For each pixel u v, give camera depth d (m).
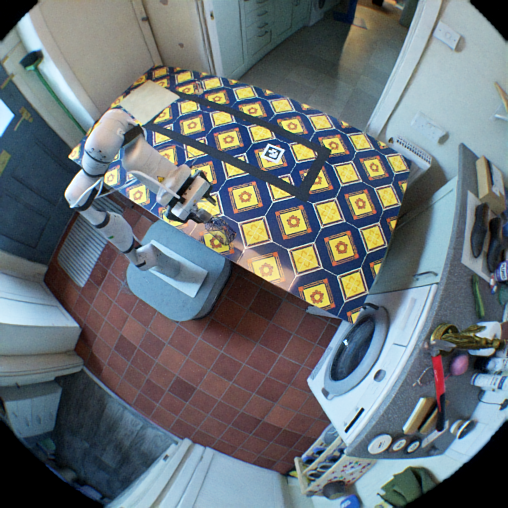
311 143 0.905
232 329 1.418
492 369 0.389
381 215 0.817
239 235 0.811
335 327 1.398
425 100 0.702
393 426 0.451
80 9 0.464
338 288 0.753
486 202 0.579
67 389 1.237
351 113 1.856
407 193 1.288
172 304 1.177
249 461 1.111
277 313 1.438
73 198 0.549
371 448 0.416
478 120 0.565
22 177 1.016
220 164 0.888
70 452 0.945
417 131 0.872
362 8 2.810
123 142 0.406
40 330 0.952
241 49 1.627
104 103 1.084
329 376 0.961
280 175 0.868
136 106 1.005
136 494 0.421
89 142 0.349
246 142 0.913
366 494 0.465
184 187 0.509
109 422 1.178
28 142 0.942
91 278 1.518
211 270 1.222
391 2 3.333
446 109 0.658
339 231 0.805
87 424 1.141
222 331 1.415
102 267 1.541
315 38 2.255
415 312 0.668
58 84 0.788
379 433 0.449
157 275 1.210
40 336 0.955
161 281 1.211
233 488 0.741
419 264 0.860
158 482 0.573
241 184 0.862
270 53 2.133
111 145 0.366
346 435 0.535
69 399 1.206
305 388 1.290
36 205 1.237
